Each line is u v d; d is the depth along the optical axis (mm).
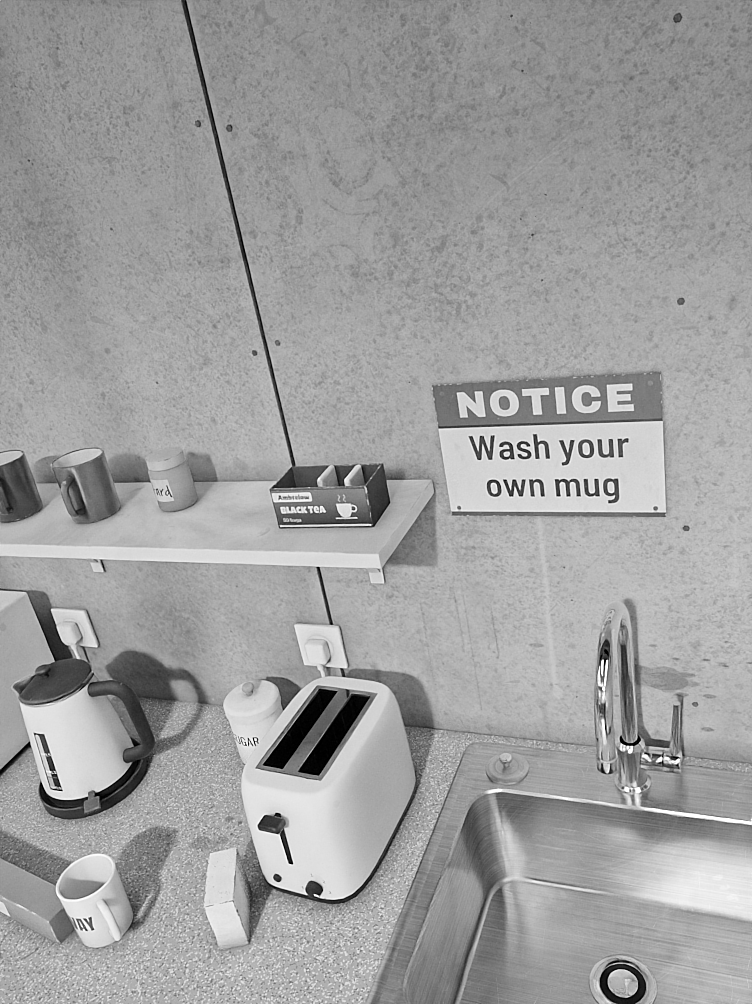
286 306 1181
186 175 1143
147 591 1542
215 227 1163
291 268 1152
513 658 1323
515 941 1247
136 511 1303
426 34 962
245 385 1264
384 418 1208
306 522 1137
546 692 1331
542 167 984
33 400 1425
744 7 850
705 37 873
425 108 999
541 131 967
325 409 1235
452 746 1398
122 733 1441
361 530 1107
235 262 1177
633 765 1217
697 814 1184
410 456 1221
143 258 1225
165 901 1209
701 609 1172
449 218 1047
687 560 1145
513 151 987
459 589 1299
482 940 1258
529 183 997
